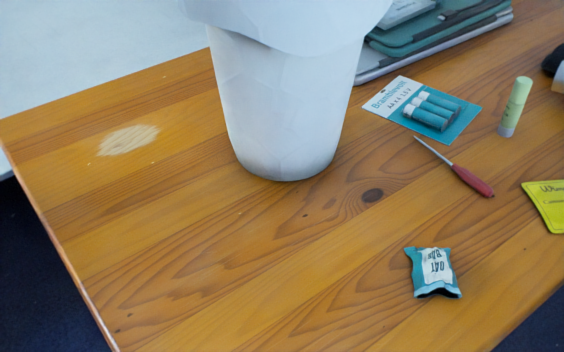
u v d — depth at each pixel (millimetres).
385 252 439
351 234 454
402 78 636
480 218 469
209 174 509
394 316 394
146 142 545
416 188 497
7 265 907
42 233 961
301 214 471
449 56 678
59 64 962
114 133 556
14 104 868
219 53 412
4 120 571
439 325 389
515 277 421
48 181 500
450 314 396
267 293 408
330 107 448
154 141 546
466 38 702
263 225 461
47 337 806
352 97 608
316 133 464
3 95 887
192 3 367
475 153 535
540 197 483
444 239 450
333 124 466
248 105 434
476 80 636
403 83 628
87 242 445
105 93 611
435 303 403
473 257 436
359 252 439
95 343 800
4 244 942
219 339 379
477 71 652
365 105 594
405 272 424
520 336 813
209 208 475
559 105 599
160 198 484
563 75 573
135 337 380
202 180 503
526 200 486
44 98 881
